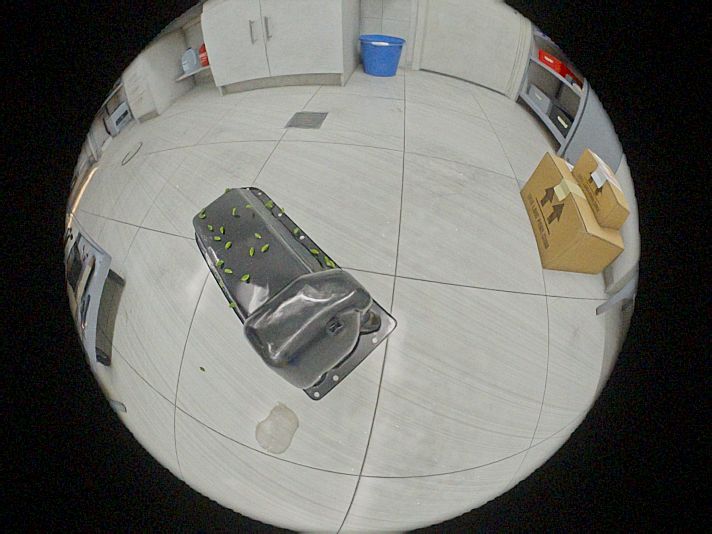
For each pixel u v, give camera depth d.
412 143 0.738
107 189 0.737
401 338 0.429
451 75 1.255
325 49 0.800
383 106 0.883
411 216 0.576
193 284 0.478
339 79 0.997
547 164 0.466
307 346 0.279
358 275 0.497
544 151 0.817
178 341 0.404
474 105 0.976
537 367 0.366
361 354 0.412
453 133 0.791
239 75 0.930
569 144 0.669
